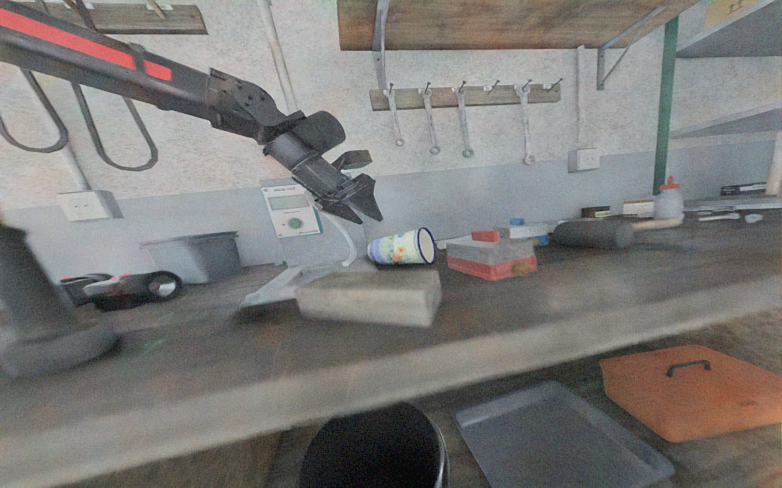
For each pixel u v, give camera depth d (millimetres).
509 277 299
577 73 760
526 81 743
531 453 600
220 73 262
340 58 639
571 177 845
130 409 138
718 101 889
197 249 472
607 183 878
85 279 448
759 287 212
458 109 724
